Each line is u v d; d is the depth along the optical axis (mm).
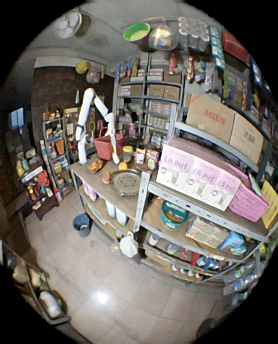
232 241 261
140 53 1181
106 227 1093
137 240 708
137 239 713
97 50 975
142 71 1424
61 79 932
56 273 564
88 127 2074
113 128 868
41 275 321
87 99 613
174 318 307
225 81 572
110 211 846
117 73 1499
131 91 1747
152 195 1146
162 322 294
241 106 558
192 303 418
